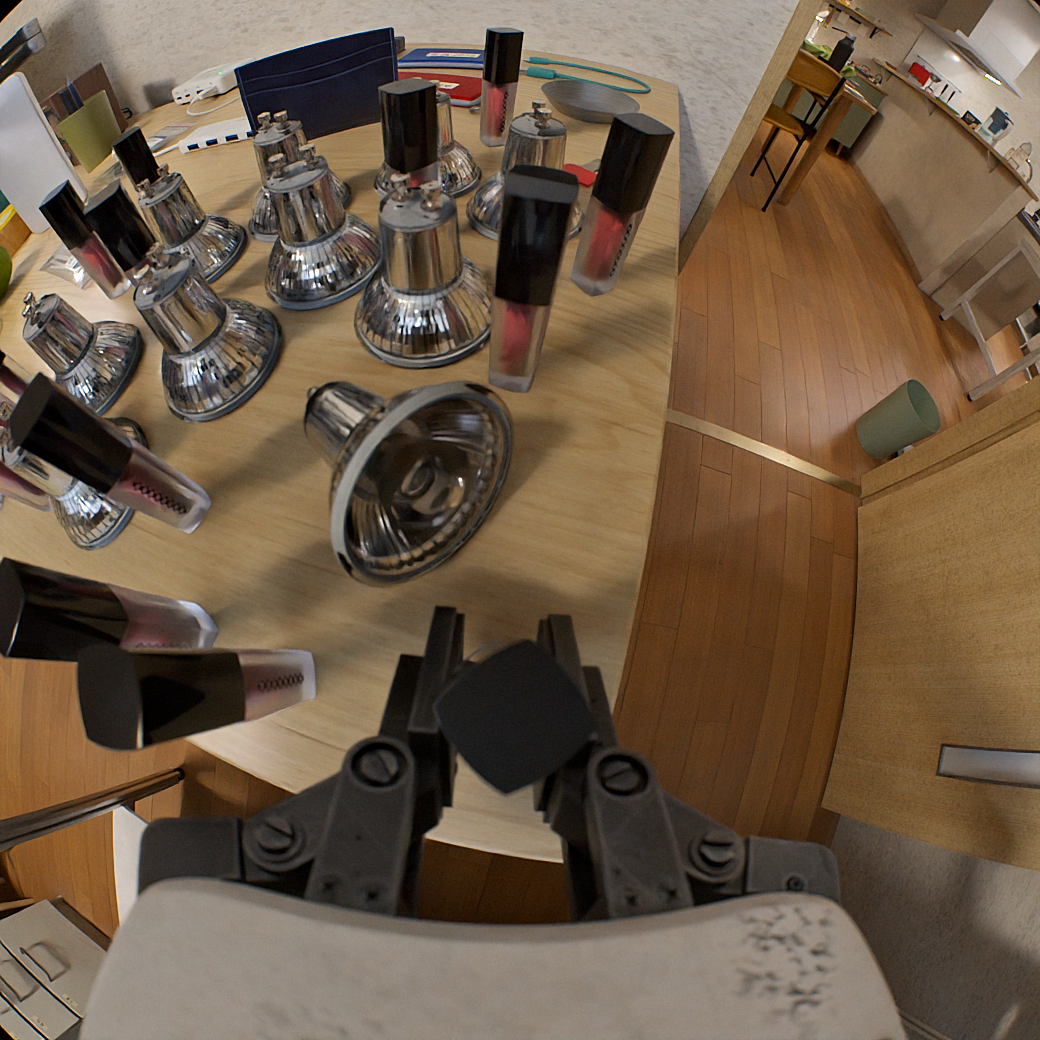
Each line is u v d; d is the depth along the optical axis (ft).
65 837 1.661
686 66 0.857
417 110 0.316
